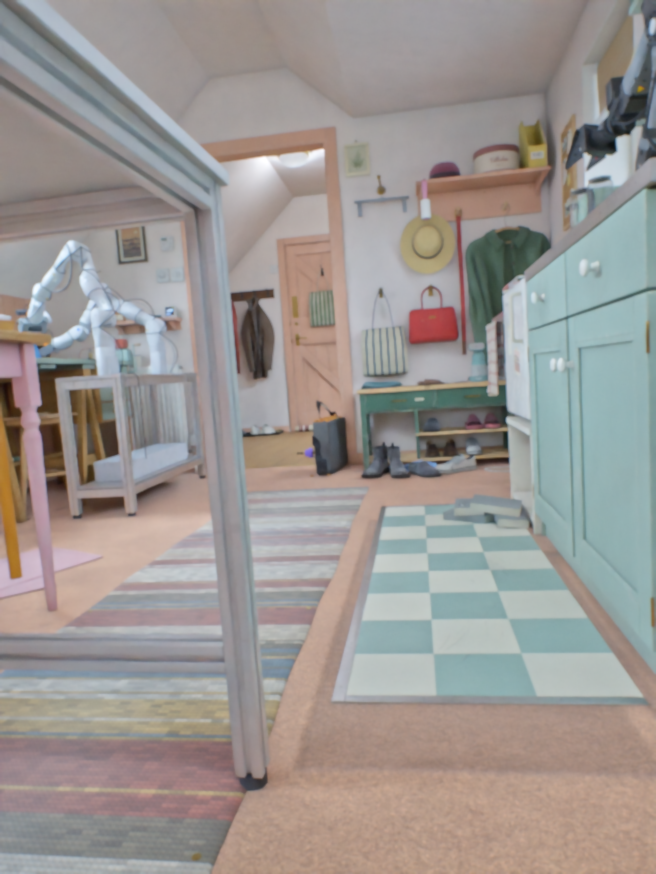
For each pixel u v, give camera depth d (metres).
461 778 0.903
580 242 1.374
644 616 1.098
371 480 3.473
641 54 1.360
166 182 0.701
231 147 4.035
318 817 0.844
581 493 1.493
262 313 6.839
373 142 3.921
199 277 0.834
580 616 1.436
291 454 4.936
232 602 0.890
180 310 4.221
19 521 2.986
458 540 2.138
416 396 3.721
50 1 2.708
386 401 3.749
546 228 3.833
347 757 0.972
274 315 6.949
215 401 0.859
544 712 1.058
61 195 0.852
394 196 3.940
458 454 3.788
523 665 1.223
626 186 1.070
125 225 0.872
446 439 4.066
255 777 0.905
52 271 3.207
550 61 3.361
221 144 4.042
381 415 4.108
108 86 0.558
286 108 3.972
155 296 4.235
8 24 0.433
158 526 2.697
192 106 4.055
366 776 0.923
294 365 6.983
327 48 3.151
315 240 6.775
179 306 4.219
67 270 4.303
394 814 0.840
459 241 3.851
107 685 1.259
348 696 1.151
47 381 3.760
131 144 0.603
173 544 2.369
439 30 2.974
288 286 6.892
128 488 2.926
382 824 0.823
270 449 5.405
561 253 1.574
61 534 2.676
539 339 1.882
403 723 1.055
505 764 0.928
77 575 2.053
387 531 2.327
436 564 1.893
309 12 2.899
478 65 3.348
